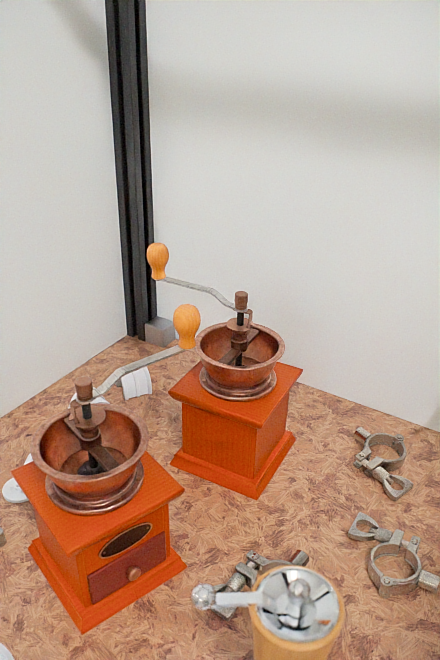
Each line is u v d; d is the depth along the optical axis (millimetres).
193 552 614
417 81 621
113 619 544
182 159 833
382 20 613
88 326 910
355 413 828
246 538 632
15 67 661
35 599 560
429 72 610
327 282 790
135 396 847
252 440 656
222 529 642
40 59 687
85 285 877
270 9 673
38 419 802
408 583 563
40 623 538
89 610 532
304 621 361
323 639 346
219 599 359
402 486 698
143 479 540
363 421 812
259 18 684
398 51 618
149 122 833
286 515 661
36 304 800
